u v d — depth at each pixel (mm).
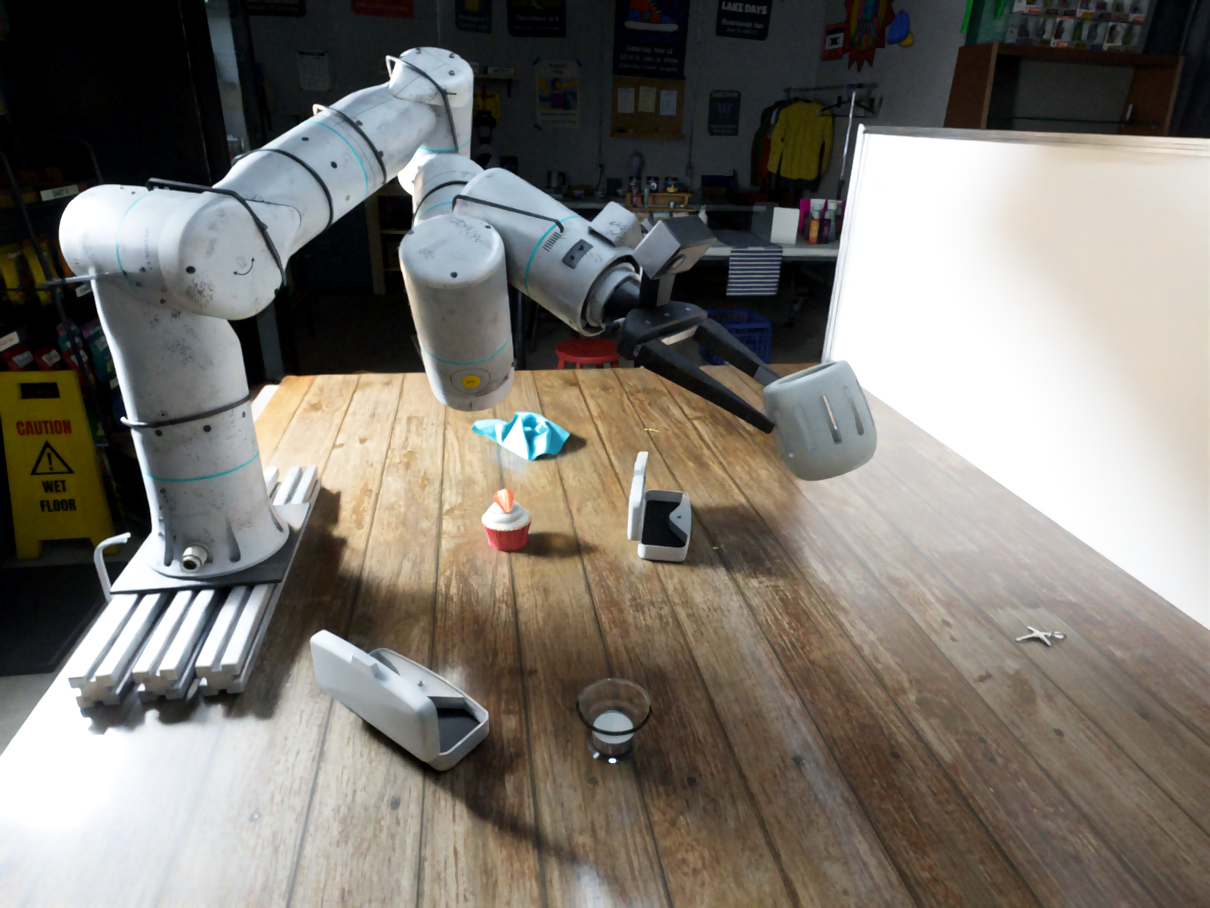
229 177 746
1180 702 781
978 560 1025
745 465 1279
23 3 2335
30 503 2270
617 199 5894
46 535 2300
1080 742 725
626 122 6130
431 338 737
